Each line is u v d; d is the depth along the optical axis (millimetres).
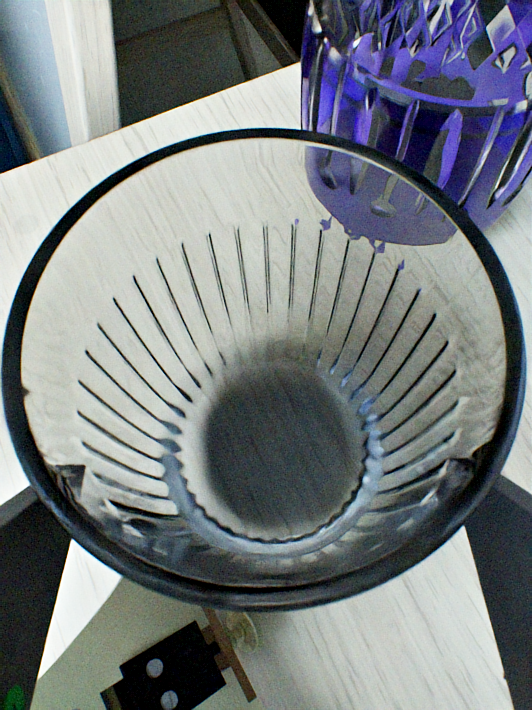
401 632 152
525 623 76
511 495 82
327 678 148
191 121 224
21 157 570
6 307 192
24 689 78
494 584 86
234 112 226
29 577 80
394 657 149
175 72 921
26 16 313
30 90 414
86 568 159
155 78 913
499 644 84
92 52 219
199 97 987
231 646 139
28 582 79
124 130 222
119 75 878
